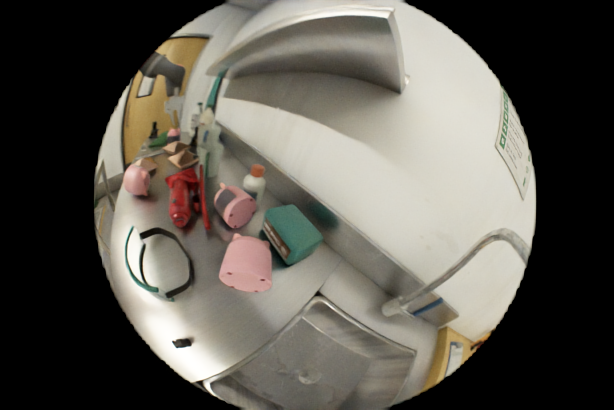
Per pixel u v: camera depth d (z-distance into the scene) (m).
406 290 0.263
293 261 0.256
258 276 0.155
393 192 0.268
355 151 0.295
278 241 0.267
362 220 0.326
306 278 0.265
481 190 0.133
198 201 0.241
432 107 0.161
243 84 0.483
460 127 0.134
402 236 0.274
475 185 0.143
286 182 0.414
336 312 0.220
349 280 0.301
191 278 0.144
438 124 0.168
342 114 0.285
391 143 0.244
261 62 0.258
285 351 0.198
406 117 0.206
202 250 0.199
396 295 0.283
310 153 0.365
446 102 0.134
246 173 0.499
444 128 0.162
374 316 0.225
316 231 0.295
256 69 0.337
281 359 0.171
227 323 0.121
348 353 0.225
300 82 0.316
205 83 0.835
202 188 0.263
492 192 0.109
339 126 0.299
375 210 0.302
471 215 0.159
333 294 0.253
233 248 0.175
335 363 0.188
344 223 0.333
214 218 0.273
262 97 0.422
